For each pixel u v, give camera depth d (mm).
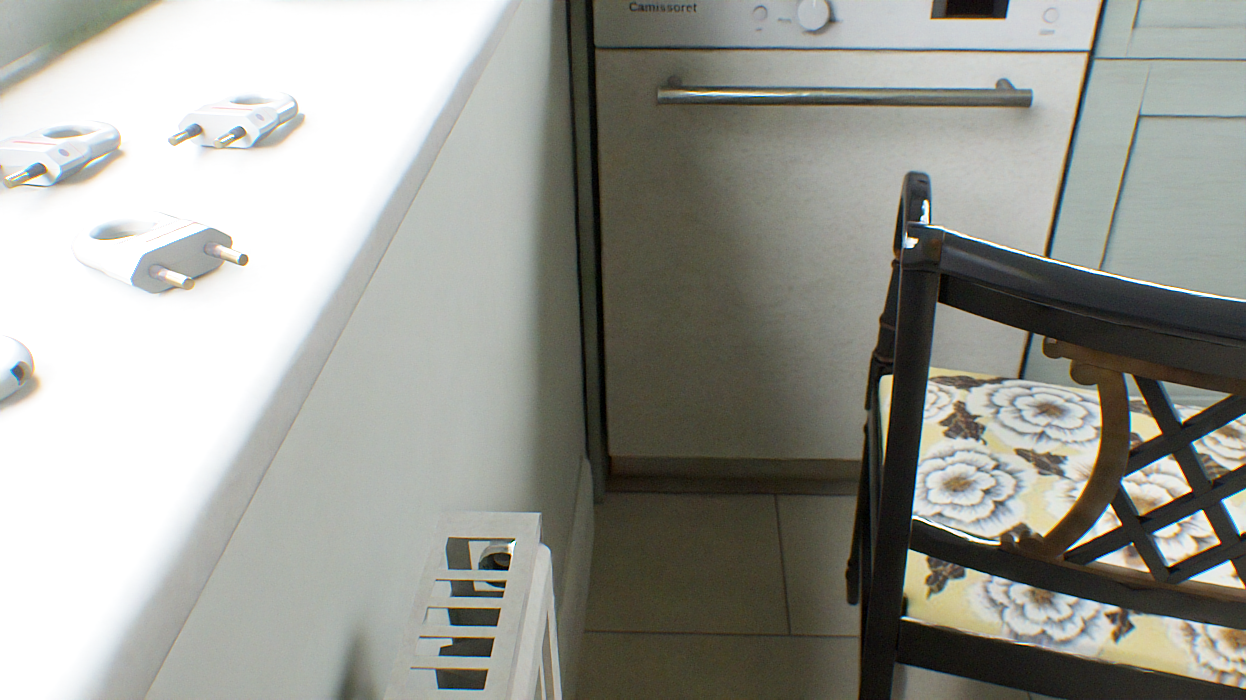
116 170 410
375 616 507
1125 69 1287
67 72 515
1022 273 611
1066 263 611
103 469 253
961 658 942
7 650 205
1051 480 1027
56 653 205
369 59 533
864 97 1239
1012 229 1391
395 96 485
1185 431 686
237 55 539
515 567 477
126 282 318
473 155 728
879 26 1251
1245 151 1347
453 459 677
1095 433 1092
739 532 1622
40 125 452
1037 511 992
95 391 281
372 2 630
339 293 341
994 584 942
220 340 303
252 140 425
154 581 226
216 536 252
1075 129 1339
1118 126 1325
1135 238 1416
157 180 402
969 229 1393
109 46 552
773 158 1346
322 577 431
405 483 559
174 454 258
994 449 1076
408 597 569
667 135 1333
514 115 901
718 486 1716
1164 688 893
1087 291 599
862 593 1270
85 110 468
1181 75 1289
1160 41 1268
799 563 1565
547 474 1160
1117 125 1325
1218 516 732
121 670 210
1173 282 1450
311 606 418
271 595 377
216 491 254
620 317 1478
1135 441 1080
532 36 1001
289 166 414
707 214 1390
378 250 383
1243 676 878
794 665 1401
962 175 1352
